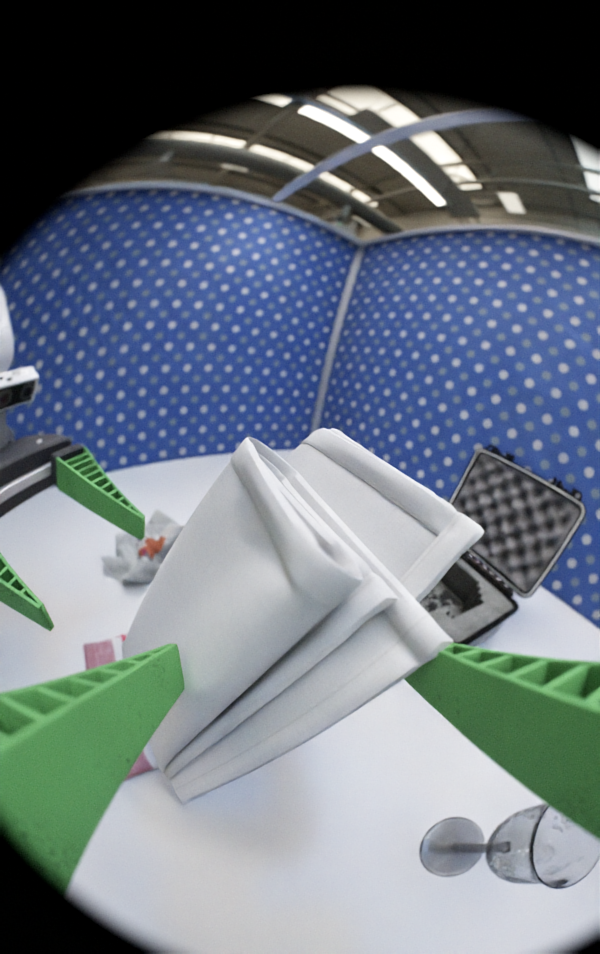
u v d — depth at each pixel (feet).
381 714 0.854
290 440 3.294
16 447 0.243
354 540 0.338
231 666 0.246
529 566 1.229
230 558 0.302
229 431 2.641
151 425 1.956
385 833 0.472
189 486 1.936
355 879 0.321
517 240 0.950
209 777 0.274
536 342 1.371
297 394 2.952
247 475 0.305
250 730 0.298
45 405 0.954
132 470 1.964
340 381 2.906
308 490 0.393
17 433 0.805
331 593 0.229
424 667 0.283
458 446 2.159
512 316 1.399
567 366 1.284
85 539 1.086
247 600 0.245
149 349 1.489
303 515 0.320
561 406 1.440
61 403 1.090
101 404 1.437
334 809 0.526
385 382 2.481
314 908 0.209
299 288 2.022
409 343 2.140
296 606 0.229
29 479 0.297
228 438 2.682
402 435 2.535
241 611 0.244
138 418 1.812
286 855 0.360
